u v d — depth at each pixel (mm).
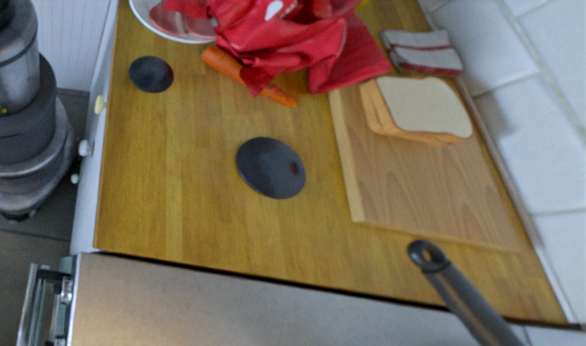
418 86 382
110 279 329
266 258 332
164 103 411
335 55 350
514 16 391
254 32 382
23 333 411
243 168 363
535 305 318
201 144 387
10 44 456
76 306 318
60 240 1217
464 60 433
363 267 330
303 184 357
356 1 390
